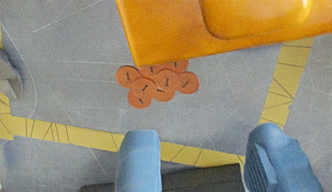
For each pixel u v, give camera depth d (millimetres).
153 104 354
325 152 360
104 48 332
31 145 391
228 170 367
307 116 344
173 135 368
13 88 354
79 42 331
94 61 339
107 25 321
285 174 228
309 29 206
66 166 400
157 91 345
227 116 352
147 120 363
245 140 362
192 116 356
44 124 376
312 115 343
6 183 419
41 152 394
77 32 327
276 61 322
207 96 344
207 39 215
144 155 233
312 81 327
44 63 344
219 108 349
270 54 319
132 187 215
